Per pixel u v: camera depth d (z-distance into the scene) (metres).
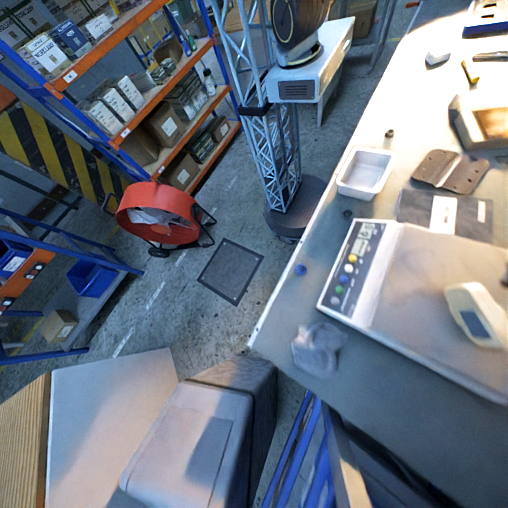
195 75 1.725
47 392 0.761
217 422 0.589
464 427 0.335
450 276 0.360
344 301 0.421
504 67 0.636
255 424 0.680
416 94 0.698
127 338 1.626
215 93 1.917
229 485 0.463
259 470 0.705
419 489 0.387
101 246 2.021
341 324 0.457
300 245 0.575
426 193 0.514
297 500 0.617
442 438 0.337
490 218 0.445
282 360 0.461
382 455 0.606
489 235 0.431
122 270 1.721
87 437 0.766
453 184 0.511
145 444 0.557
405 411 0.365
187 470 0.492
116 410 0.911
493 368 0.294
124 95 1.316
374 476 0.392
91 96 1.310
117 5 1.332
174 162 1.881
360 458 0.408
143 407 1.028
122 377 1.031
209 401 0.654
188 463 0.505
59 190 2.552
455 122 0.596
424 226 0.480
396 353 0.405
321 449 0.445
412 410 0.362
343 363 0.424
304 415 0.935
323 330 0.449
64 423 0.735
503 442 0.317
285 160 1.008
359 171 0.623
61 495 0.627
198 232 1.678
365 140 0.676
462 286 0.301
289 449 0.925
